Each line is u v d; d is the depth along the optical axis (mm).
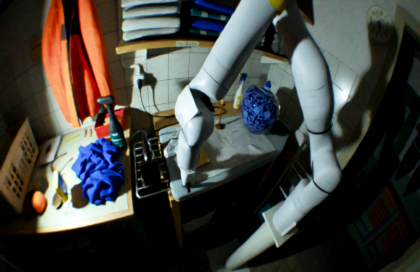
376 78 371
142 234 665
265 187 1473
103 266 832
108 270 829
